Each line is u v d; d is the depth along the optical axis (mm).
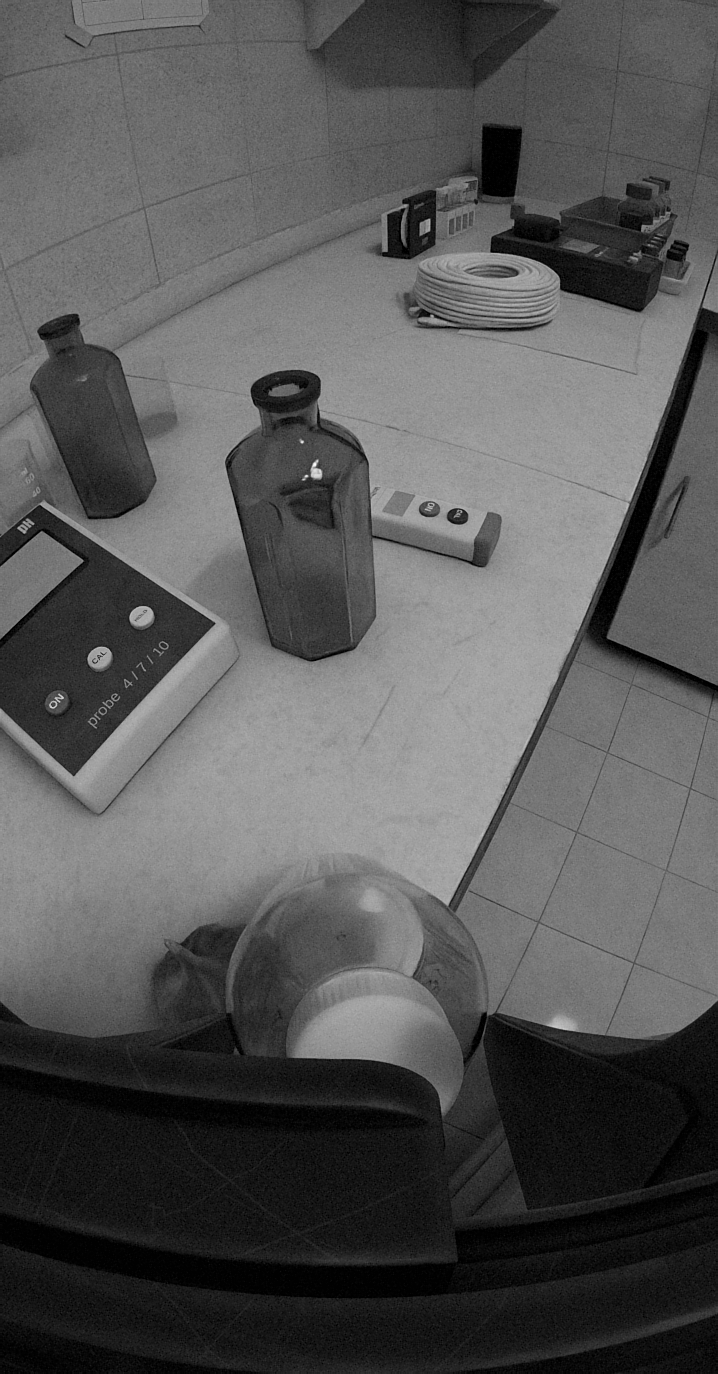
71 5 289
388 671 338
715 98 750
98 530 417
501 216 983
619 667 1426
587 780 1259
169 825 287
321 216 806
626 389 531
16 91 321
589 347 584
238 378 545
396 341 585
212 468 454
